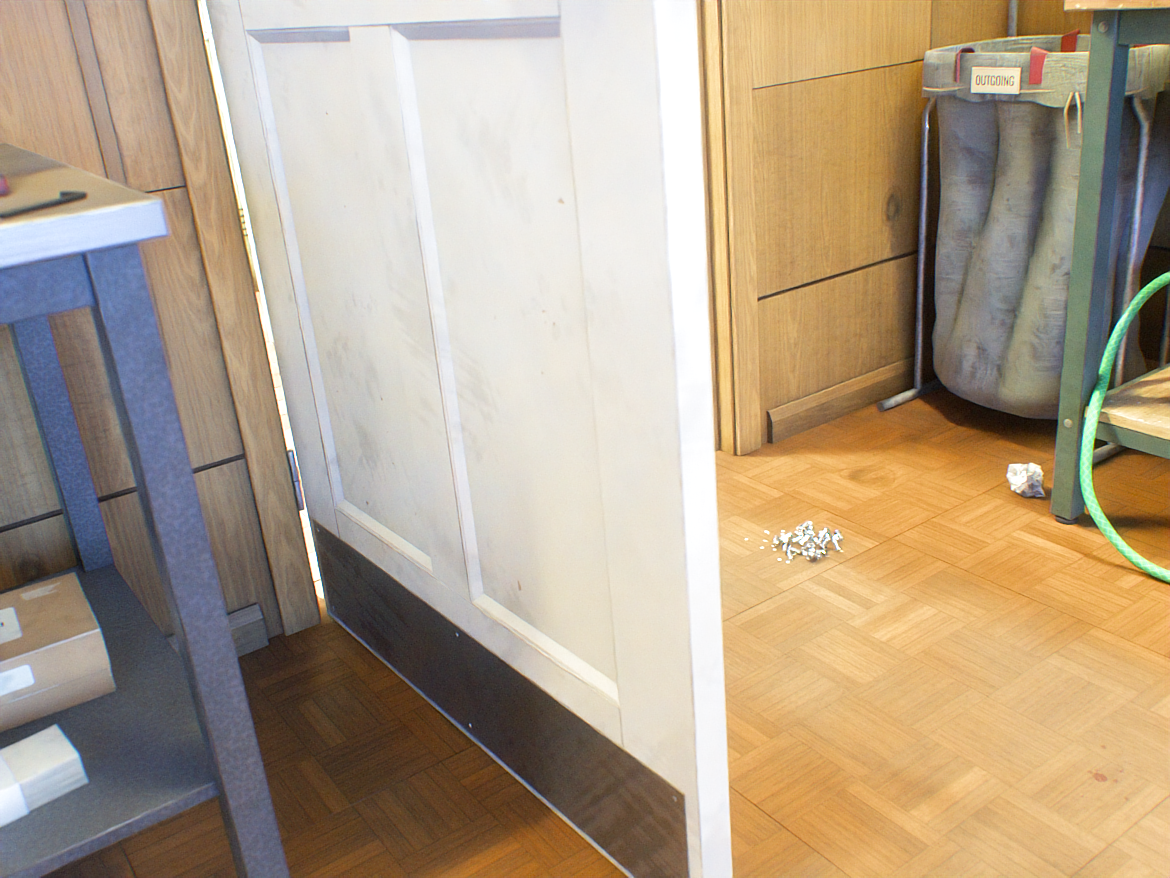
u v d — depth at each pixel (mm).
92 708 1179
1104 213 1689
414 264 1203
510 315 1095
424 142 1129
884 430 2326
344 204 1323
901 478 2109
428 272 1189
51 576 1468
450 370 1228
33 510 1505
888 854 1238
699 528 963
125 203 834
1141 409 1768
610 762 1178
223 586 1696
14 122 1370
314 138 1335
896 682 1526
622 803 1183
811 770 1376
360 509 1577
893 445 2252
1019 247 2095
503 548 1257
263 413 1642
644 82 824
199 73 1464
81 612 1211
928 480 2092
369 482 1520
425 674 1531
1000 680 1511
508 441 1174
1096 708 1440
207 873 1298
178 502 936
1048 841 1236
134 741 1120
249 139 1470
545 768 1311
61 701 1176
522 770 1366
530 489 1166
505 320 1105
